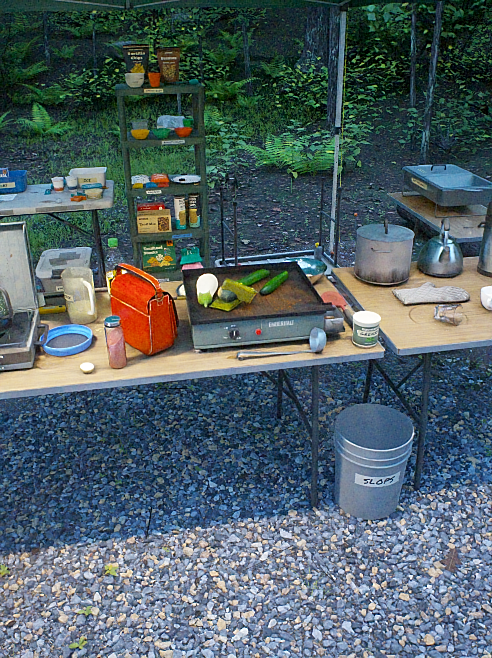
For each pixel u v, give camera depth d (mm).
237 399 3079
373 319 1999
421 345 2045
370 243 2411
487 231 2520
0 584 2054
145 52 3795
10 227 2100
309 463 2616
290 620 1926
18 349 1910
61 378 1885
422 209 3505
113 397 3097
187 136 3869
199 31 10145
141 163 8048
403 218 5603
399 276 2460
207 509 2391
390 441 2413
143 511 2373
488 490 2444
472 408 2968
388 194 3815
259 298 2113
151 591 2030
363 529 2278
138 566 2127
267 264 2333
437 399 3050
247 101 10945
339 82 4308
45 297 2427
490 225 2495
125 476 2557
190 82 3724
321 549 2190
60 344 2071
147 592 2027
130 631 1901
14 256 2133
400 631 1886
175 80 3885
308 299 2101
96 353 2025
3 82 10332
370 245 2415
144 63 3807
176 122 9428
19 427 2881
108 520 2338
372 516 2302
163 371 1916
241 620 1929
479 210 3482
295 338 2042
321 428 2837
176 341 2094
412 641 1844
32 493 2476
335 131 4472
